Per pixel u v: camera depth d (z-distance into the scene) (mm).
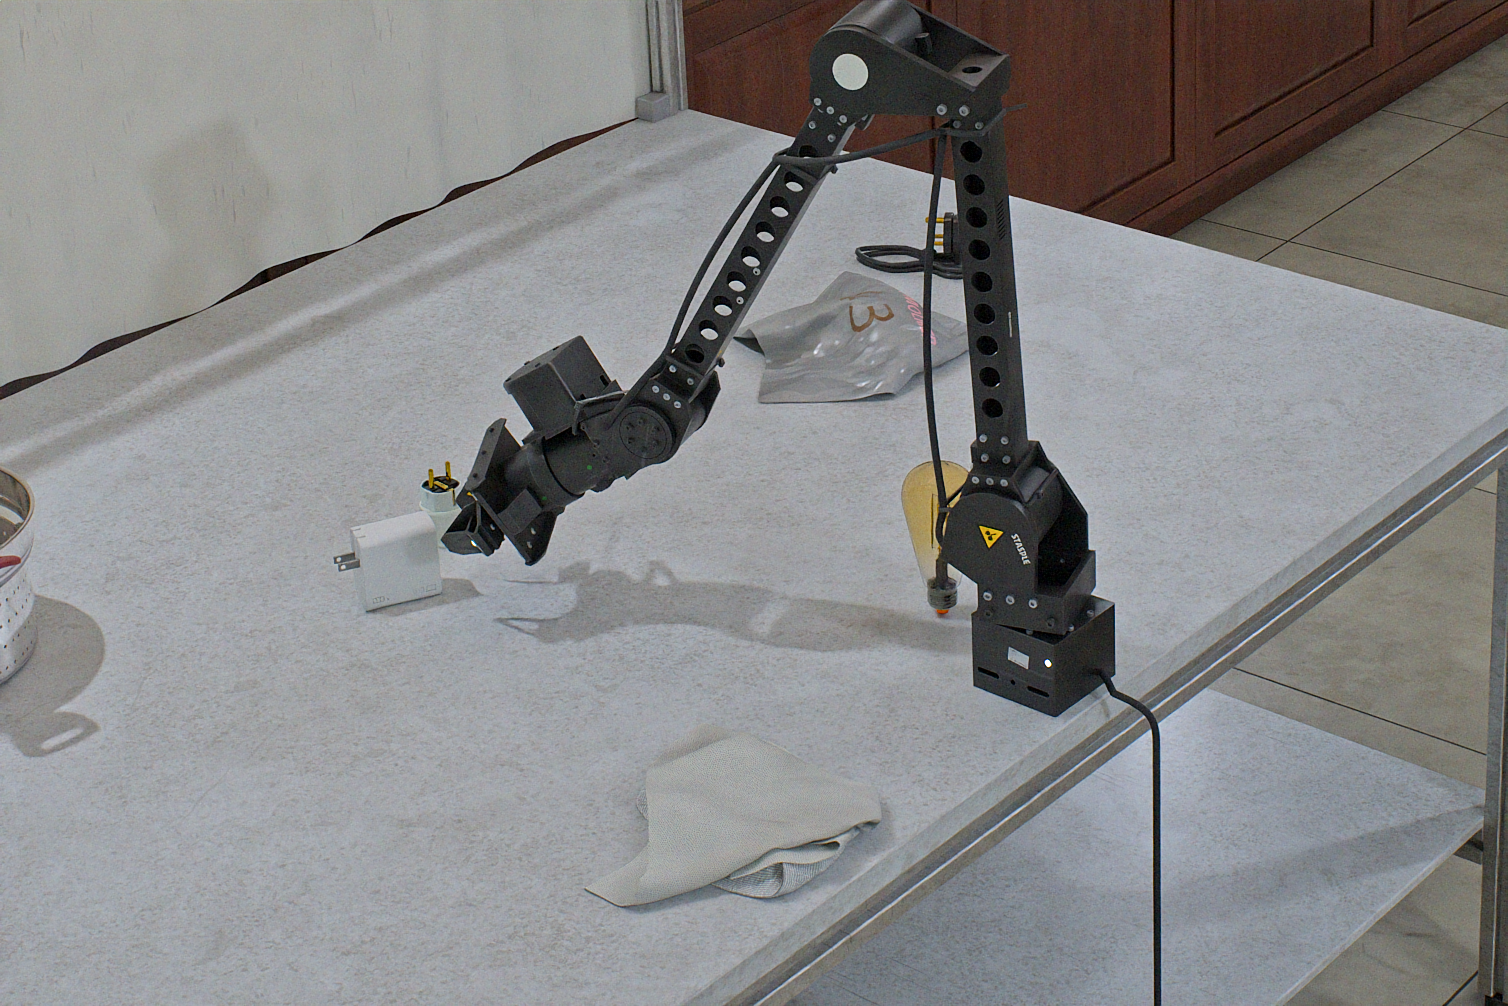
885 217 3605
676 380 2704
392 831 2524
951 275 3437
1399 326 3286
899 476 3033
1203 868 3345
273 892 2455
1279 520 2922
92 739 2668
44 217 3280
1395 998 3516
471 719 2671
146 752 2646
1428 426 3079
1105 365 3233
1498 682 3340
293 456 3127
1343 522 2914
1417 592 4316
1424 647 4186
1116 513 2948
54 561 2953
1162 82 5238
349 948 2385
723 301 2695
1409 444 3047
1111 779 3505
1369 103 5892
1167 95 5258
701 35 4314
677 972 2340
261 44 3471
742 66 4393
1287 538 2891
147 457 3139
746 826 2464
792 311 3267
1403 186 5595
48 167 3273
